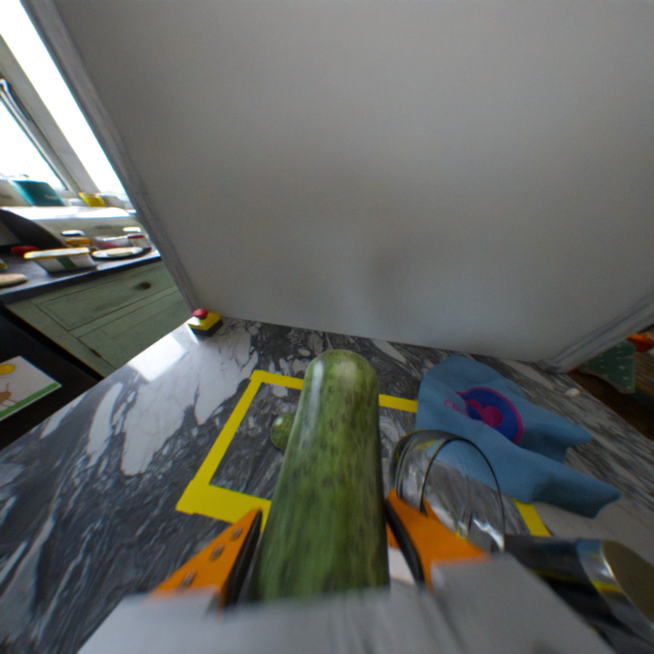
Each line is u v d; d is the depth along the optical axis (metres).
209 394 0.365
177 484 0.249
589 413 0.376
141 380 0.384
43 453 0.270
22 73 0.762
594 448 0.318
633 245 0.301
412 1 0.202
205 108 0.289
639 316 0.350
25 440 0.282
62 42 0.263
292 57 0.242
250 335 0.532
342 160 0.299
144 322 0.810
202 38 0.245
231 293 0.537
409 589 0.088
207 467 0.266
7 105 0.755
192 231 0.431
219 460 0.274
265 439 0.302
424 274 0.396
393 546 0.101
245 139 0.305
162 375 0.397
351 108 0.261
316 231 0.379
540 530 0.230
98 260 0.704
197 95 0.281
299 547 0.051
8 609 0.169
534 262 0.343
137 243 0.839
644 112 0.220
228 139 0.309
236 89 0.270
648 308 0.341
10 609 0.169
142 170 0.365
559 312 0.395
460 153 0.270
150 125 0.316
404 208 0.326
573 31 0.196
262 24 0.229
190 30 0.243
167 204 0.400
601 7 0.186
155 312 0.846
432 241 0.352
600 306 0.372
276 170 0.324
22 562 0.191
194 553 0.201
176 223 0.426
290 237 0.398
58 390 0.514
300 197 0.345
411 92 0.242
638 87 0.210
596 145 0.242
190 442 0.292
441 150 0.271
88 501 0.231
